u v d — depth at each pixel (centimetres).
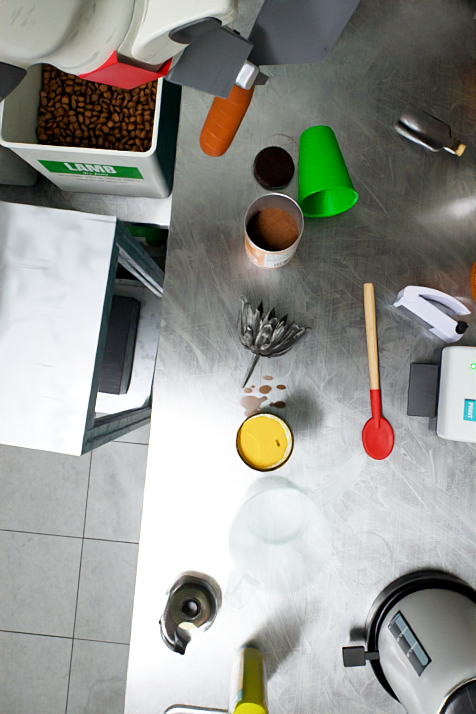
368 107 80.5
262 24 47.2
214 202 80.6
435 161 79.8
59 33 29.5
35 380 89.1
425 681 59.8
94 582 168.6
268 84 81.1
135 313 151.8
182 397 79.4
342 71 80.9
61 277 89.8
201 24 33.3
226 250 80.2
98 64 33.7
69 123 98.8
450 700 55.3
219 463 78.8
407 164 79.9
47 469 170.7
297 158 80.5
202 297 80.0
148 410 144.6
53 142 97.6
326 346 79.0
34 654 168.2
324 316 79.3
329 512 77.9
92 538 169.3
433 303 78.8
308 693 76.9
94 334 89.2
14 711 167.6
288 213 74.6
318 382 78.8
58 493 170.3
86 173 97.5
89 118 98.6
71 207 110.9
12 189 111.5
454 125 80.0
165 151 97.8
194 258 80.3
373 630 75.2
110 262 89.8
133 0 31.9
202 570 78.1
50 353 89.3
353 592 77.3
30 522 170.1
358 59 80.9
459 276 78.9
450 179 79.6
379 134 80.3
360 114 80.5
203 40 40.1
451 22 80.7
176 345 79.8
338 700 76.7
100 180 101.0
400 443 78.1
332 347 79.0
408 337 78.7
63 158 90.7
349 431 78.4
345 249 79.6
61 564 169.2
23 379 89.2
